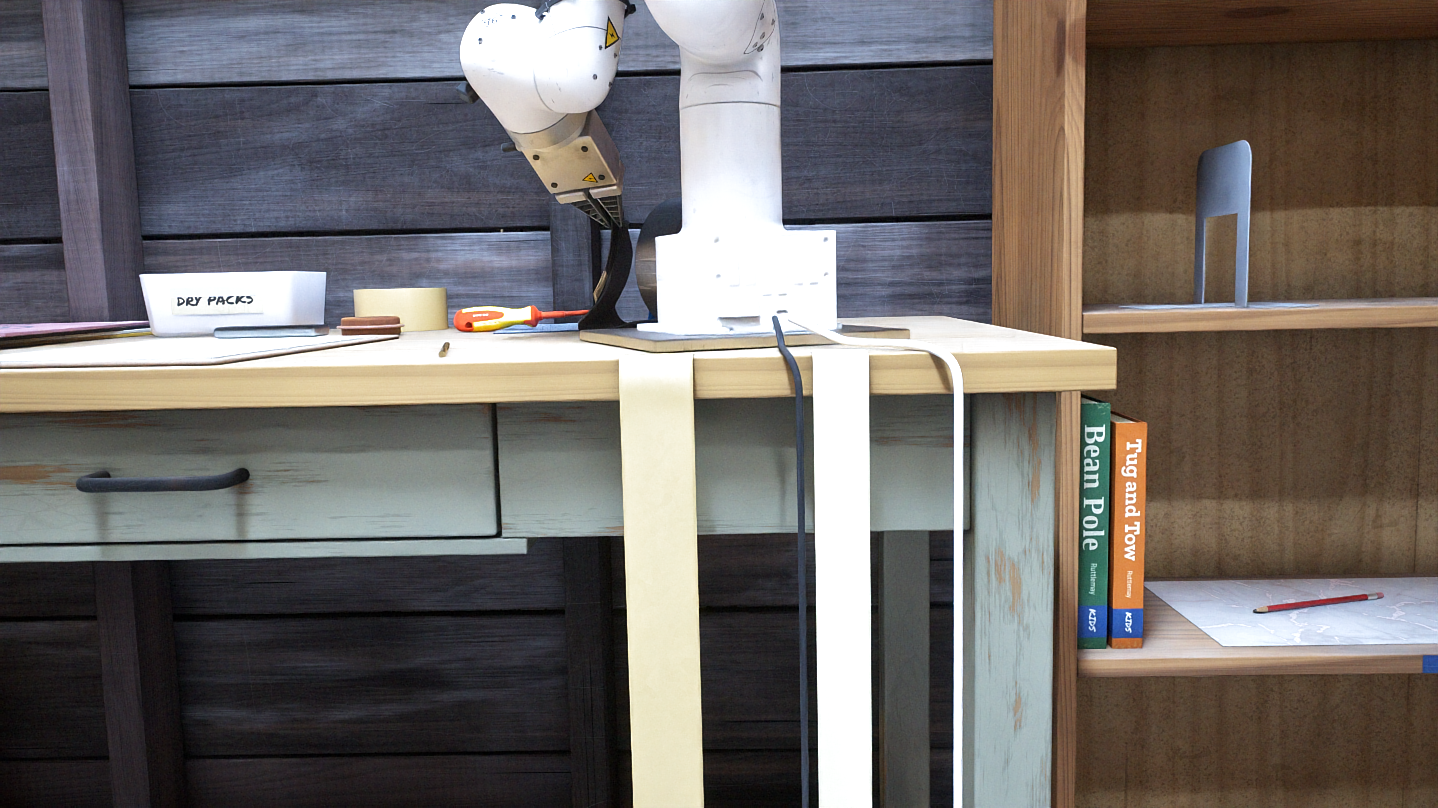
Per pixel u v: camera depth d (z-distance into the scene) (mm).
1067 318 1024
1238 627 1143
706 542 1466
